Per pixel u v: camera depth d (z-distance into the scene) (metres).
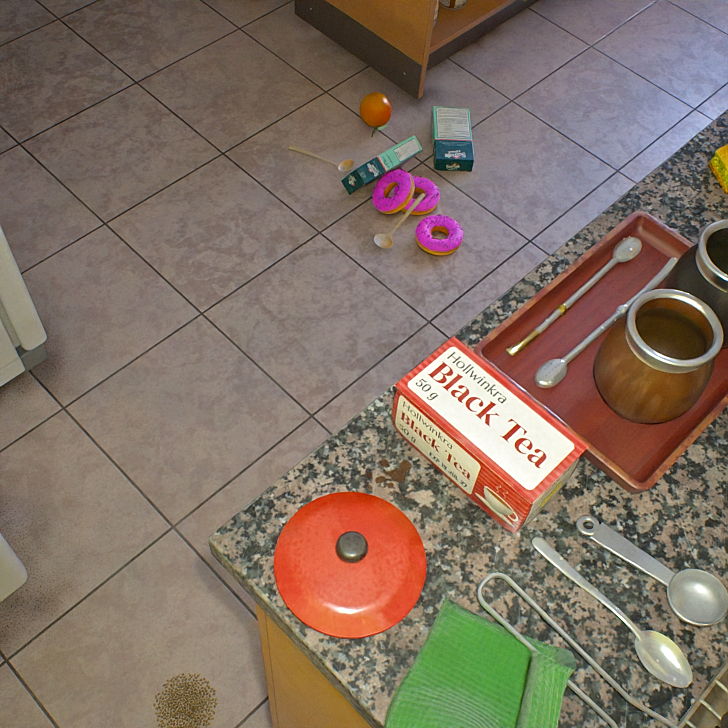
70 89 2.168
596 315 0.769
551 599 0.632
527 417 0.642
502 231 1.988
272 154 2.083
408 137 2.141
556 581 0.640
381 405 0.714
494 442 0.629
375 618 0.600
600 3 2.484
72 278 1.848
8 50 2.235
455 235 1.927
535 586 0.637
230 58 2.266
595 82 2.293
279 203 1.998
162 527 1.556
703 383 0.656
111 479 1.601
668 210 0.852
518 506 0.621
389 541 0.626
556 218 2.019
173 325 1.796
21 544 1.525
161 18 2.340
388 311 1.846
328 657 0.601
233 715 1.390
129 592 1.489
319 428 1.683
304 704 0.827
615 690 0.600
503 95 2.245
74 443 1.637
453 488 0.676
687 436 0.689
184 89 2.192
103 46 2.264
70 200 1.968
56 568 1.505
